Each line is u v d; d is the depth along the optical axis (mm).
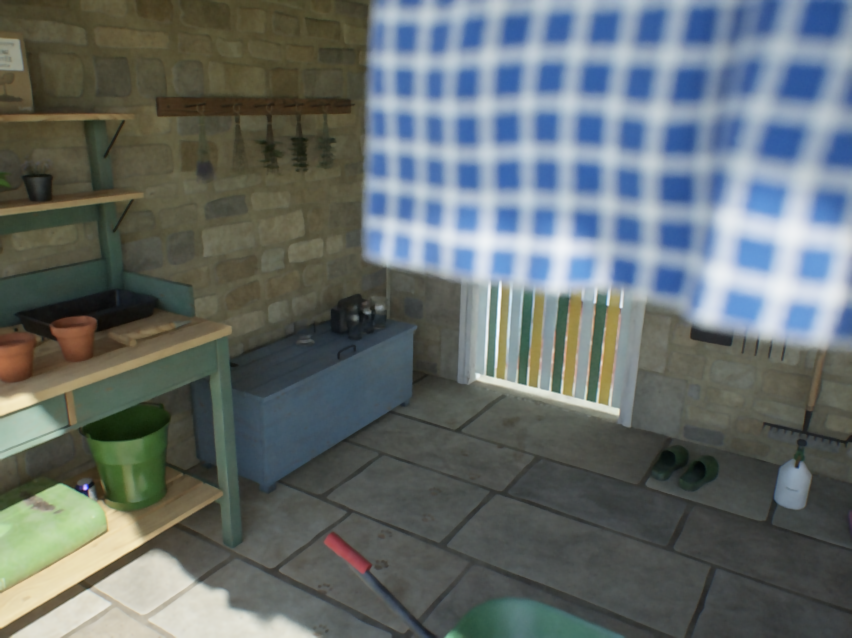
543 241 517
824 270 413
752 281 423
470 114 517
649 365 3406
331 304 3722
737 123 416
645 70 451
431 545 2574
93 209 2419
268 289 3279
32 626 2146
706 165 462
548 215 511
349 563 1676
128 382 2022
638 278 507
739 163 415
